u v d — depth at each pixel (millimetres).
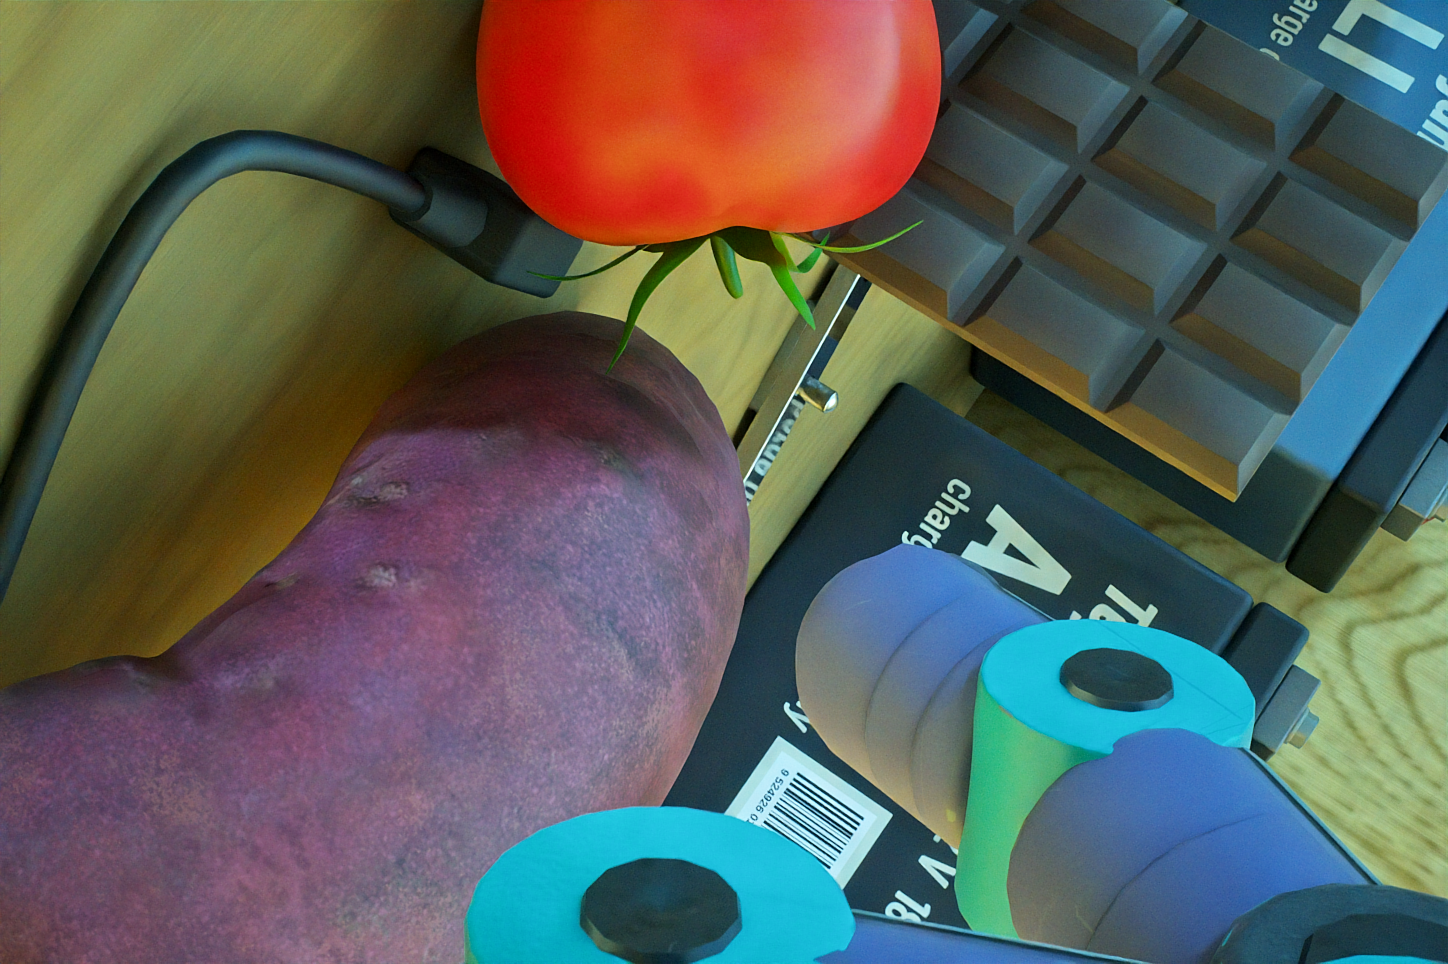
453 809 228
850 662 117
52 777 217
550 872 73
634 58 227
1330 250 281
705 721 570
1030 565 569
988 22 303
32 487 228
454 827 228
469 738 230
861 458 586
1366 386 579
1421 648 677
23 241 209
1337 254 281
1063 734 102
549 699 235
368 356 291
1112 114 296
